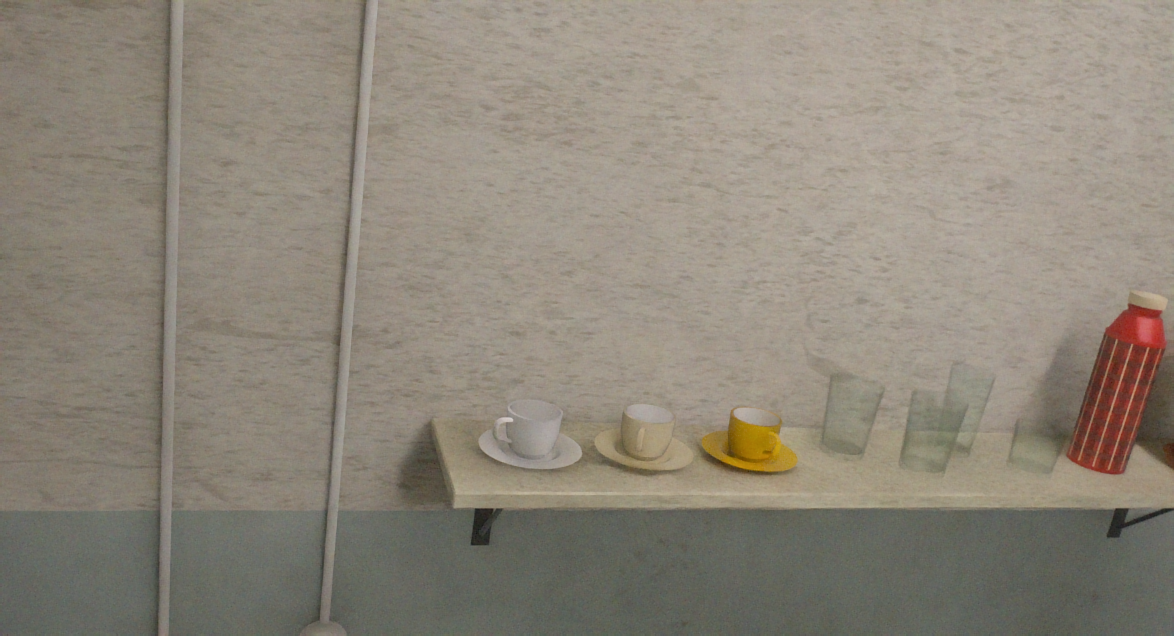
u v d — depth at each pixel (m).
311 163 1.081
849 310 1.326
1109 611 1.652
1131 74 1.326
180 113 1.022
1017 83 1.284
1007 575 1.562
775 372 1.327
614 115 1.154
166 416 1.113
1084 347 1.456
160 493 1.154
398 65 1.072
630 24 1.125
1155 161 1.382
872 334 1.349
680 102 1.170
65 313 1.062
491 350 1.207
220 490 1.172
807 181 1.248
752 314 1.289
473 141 1.120
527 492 1.056
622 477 1.125
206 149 1.047
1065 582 1.602
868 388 1.376
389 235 1.129
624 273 1.222
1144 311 1.314
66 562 1.149
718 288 1.263
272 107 1.052
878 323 1.345
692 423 1.317
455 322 1.183
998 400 1.445
